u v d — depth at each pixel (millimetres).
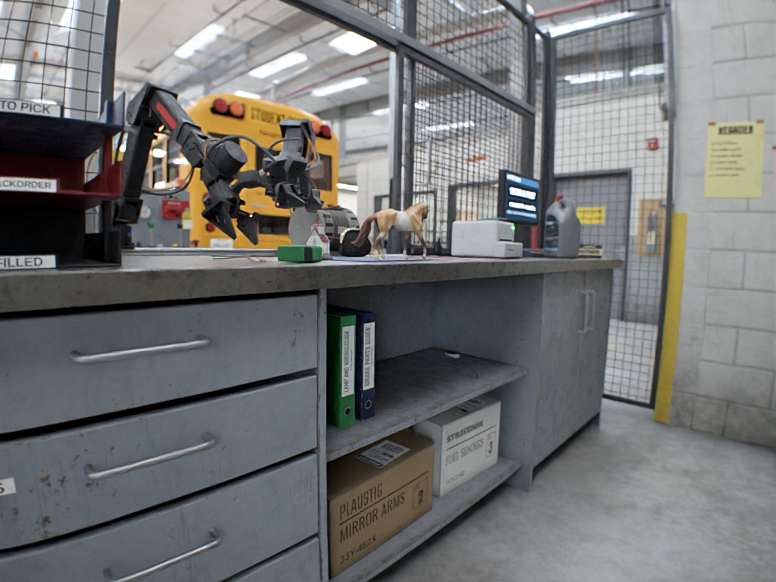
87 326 544
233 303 701
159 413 626
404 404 1240
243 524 743
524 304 1643
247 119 5599
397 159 1644
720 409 2124
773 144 1876
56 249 787
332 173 6733
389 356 1758
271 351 761
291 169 1078
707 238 2134
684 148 2176
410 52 1644
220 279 636
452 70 1856
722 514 1437
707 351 2163
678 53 2140
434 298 1948
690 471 1779
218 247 5481
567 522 1464
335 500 1030
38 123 534
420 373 1549
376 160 9176
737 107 1974
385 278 897
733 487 1615
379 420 1121
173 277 585
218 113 5301
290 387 797
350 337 1060
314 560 874
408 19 1679
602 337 2185
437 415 1489
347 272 819
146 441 611
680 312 2248
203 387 674
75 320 532
